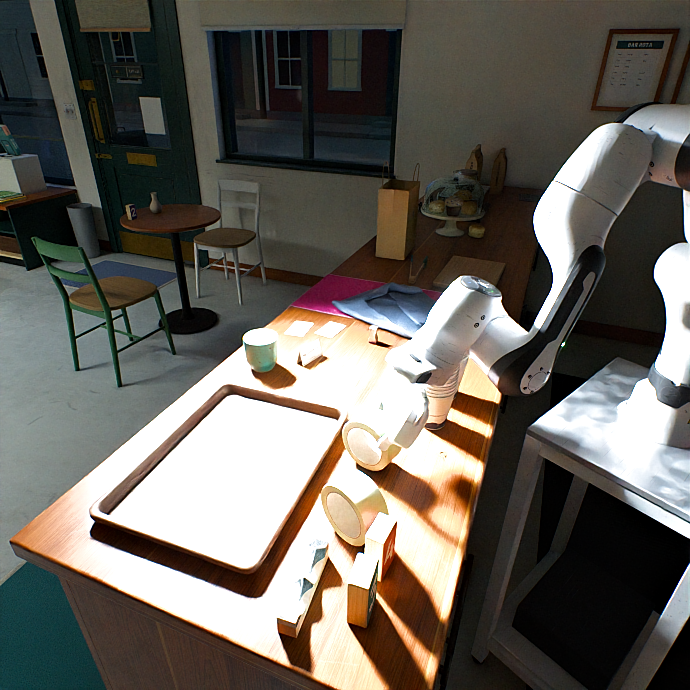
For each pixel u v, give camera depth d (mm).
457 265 1832
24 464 2229
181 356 3062
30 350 3101
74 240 4621
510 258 1960
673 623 967
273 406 1092
